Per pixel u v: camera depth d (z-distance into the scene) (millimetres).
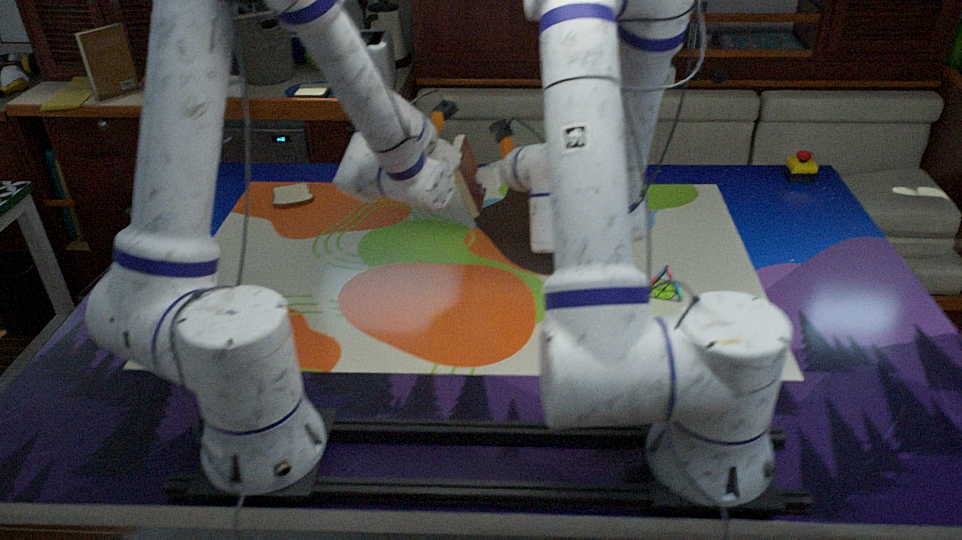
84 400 1457
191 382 1144
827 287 1732
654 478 1228
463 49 2834
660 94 1348
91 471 1308
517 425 1341
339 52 1209
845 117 2775
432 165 1499
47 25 2757
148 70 1147
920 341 1566
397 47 2905
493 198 2113
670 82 2797
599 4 1133
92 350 1583
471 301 1704
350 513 1234
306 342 1590
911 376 1477
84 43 2581
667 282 1165
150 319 1171
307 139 2696
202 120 1162
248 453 1187
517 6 2737
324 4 1128
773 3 2942
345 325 1637
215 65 1153
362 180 1558
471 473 1289
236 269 1829
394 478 1283
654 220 1996
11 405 1449
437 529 1262
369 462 1314
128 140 2731
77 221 2971
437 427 1339
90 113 2663
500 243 1911
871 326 1610
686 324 1100
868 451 1318
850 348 1550
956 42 2773
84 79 2837
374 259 1858
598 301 1073
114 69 2689
